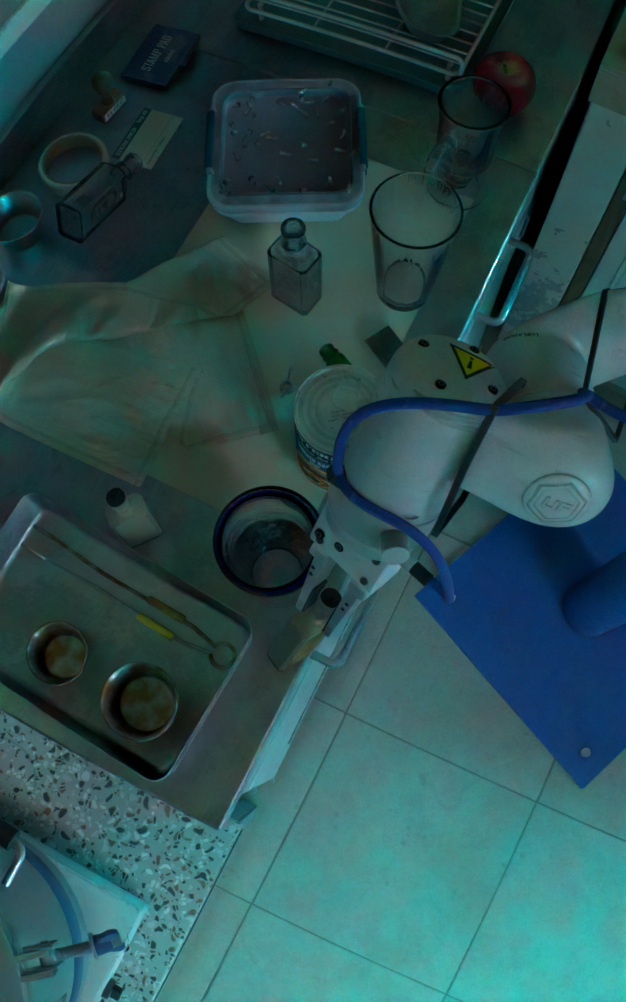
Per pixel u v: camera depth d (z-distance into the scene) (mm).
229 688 807
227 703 803
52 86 968
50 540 851
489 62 943
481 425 480
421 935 1506
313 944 1504
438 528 546
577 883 1528
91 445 878
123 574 840
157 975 1046
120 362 894
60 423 887
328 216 930
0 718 1149
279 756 1315
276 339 912
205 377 899
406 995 1472
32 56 926
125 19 1036
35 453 879
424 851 1553
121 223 961
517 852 1549
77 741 793
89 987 982
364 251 943
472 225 954
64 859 1060
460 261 940
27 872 903
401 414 497
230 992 1478
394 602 1695
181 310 913
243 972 1489
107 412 888
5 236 958
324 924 1515
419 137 992
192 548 848
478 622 1668
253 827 1571
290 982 1483
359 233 950
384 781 1594
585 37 1045
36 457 878
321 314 920
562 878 1531
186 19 1058
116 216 964
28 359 879
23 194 938
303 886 1537
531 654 1648
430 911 1519
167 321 909
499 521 1740
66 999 872
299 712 1277
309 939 1507
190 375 891
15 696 806
